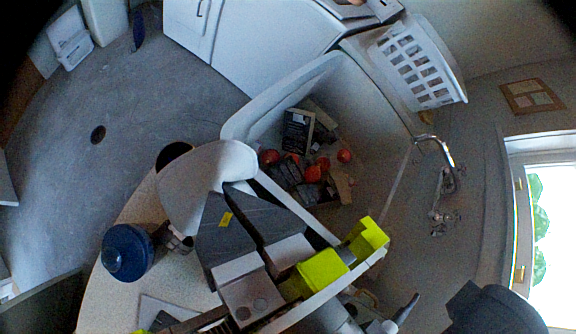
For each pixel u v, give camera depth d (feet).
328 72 1.962
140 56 2.229
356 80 1.906
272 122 1.989
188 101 3.173
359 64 1.774
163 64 2.655
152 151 2.896
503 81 1.457
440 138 1.125
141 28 1.639
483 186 1.348
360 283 1.957
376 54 1.616
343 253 0.356
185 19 1.814
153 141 2.883
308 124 1.953
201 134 3.414
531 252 0.795
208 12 1.698
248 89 3.562
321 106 2.301
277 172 2.084
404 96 1.936
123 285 0.702
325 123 2.393
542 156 0.862
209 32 2.230
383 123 2.270
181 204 0.444
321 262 0.273
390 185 2.385
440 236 1.513
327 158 2.540
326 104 2.485
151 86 2.630
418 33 1.059
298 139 2.154
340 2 1.432
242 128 1.318
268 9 1.578
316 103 2.224
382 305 1.509
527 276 0.744
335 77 2.006
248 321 0.214
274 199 1.536
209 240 0.248
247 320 0.215
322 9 1.391
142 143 2.753
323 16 1.497
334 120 2.363
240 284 0.243
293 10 1.520
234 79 3.414
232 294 0.230
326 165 2.502
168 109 2.961
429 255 1.510
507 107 1.310
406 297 1.439
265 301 0.240
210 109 3.456
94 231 2.233
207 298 0.966
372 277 1.794
